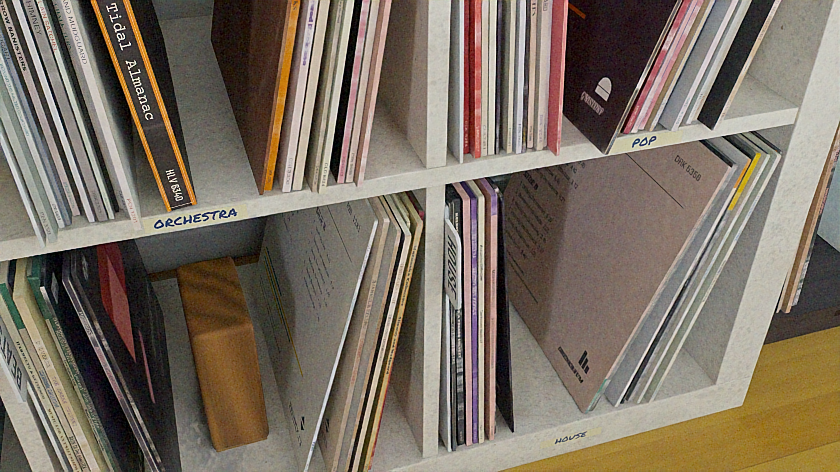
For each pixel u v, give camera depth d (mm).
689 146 808
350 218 736
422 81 621
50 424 691
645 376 907
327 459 841
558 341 963
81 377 651
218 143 686
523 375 958
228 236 1194
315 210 835
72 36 496
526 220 1049
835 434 952
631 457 925
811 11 706
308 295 844
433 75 608
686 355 985
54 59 521
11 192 626
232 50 735
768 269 855
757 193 782
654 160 850
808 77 723
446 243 700
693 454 929
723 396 963
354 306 748
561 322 961
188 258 1194
